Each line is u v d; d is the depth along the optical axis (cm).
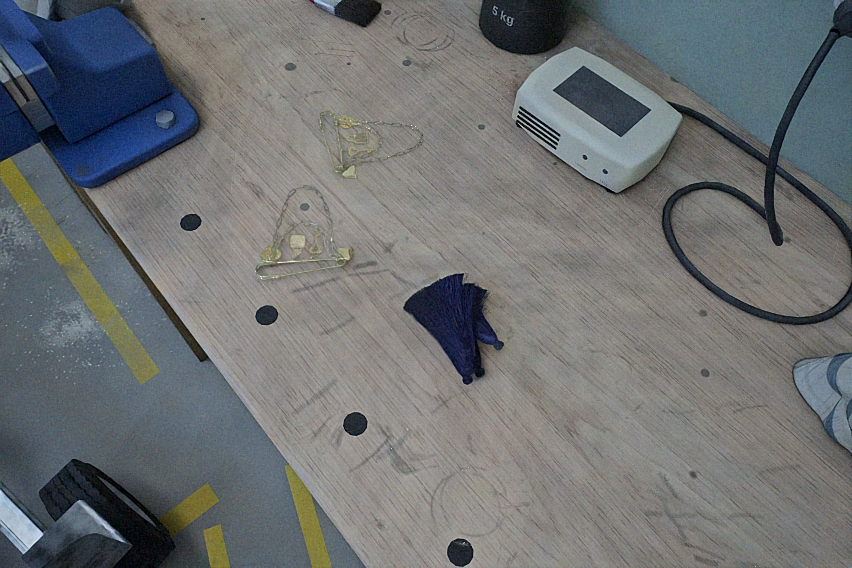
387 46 69.1
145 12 70.3
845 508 47.4
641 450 48.9
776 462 48.8
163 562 126.1
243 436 138.6
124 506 110.0
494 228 58.2
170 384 143.6
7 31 50.4
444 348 51.5
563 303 54.8
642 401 50.8
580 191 60.6
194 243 56.3
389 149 62.2
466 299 51.6
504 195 60.1
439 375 51.2
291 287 54.6
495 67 68.1
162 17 70.0
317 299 54.1
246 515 130.9
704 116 64.8
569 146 59.6
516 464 48.1
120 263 158.0
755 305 55.3
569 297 55.1
